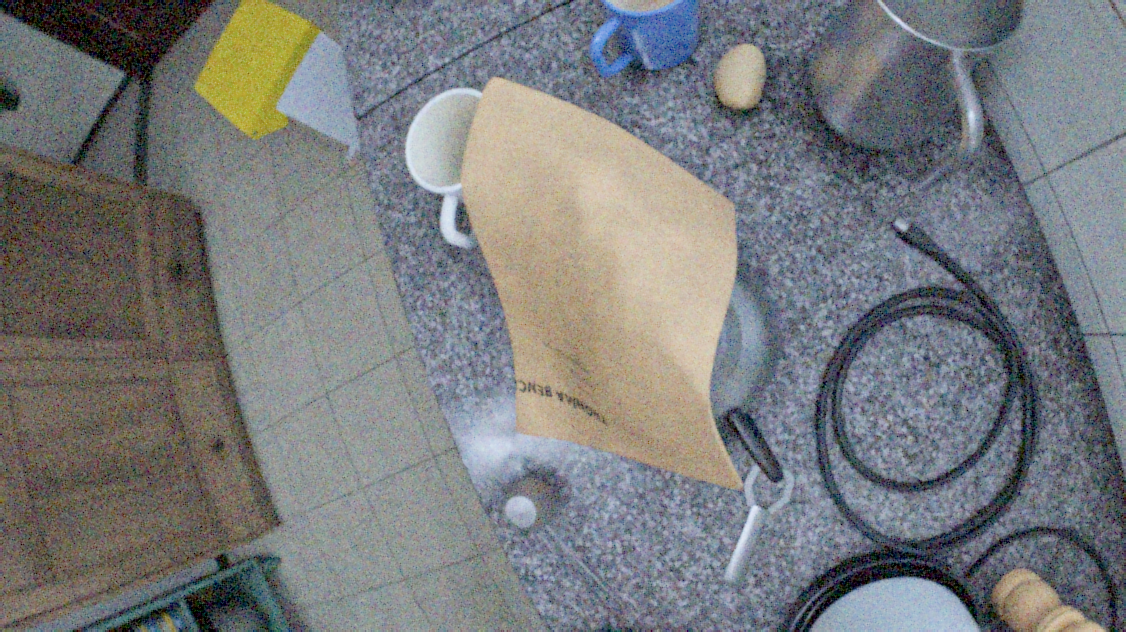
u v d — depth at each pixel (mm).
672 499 411
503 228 342
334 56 790
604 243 307
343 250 1288
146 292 939
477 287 420
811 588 398
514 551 407
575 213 314
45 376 464
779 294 420
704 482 412
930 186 326
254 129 688
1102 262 357
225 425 1135
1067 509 409
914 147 427
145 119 1323
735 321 309
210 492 976
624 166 338
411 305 419
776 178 425
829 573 400
